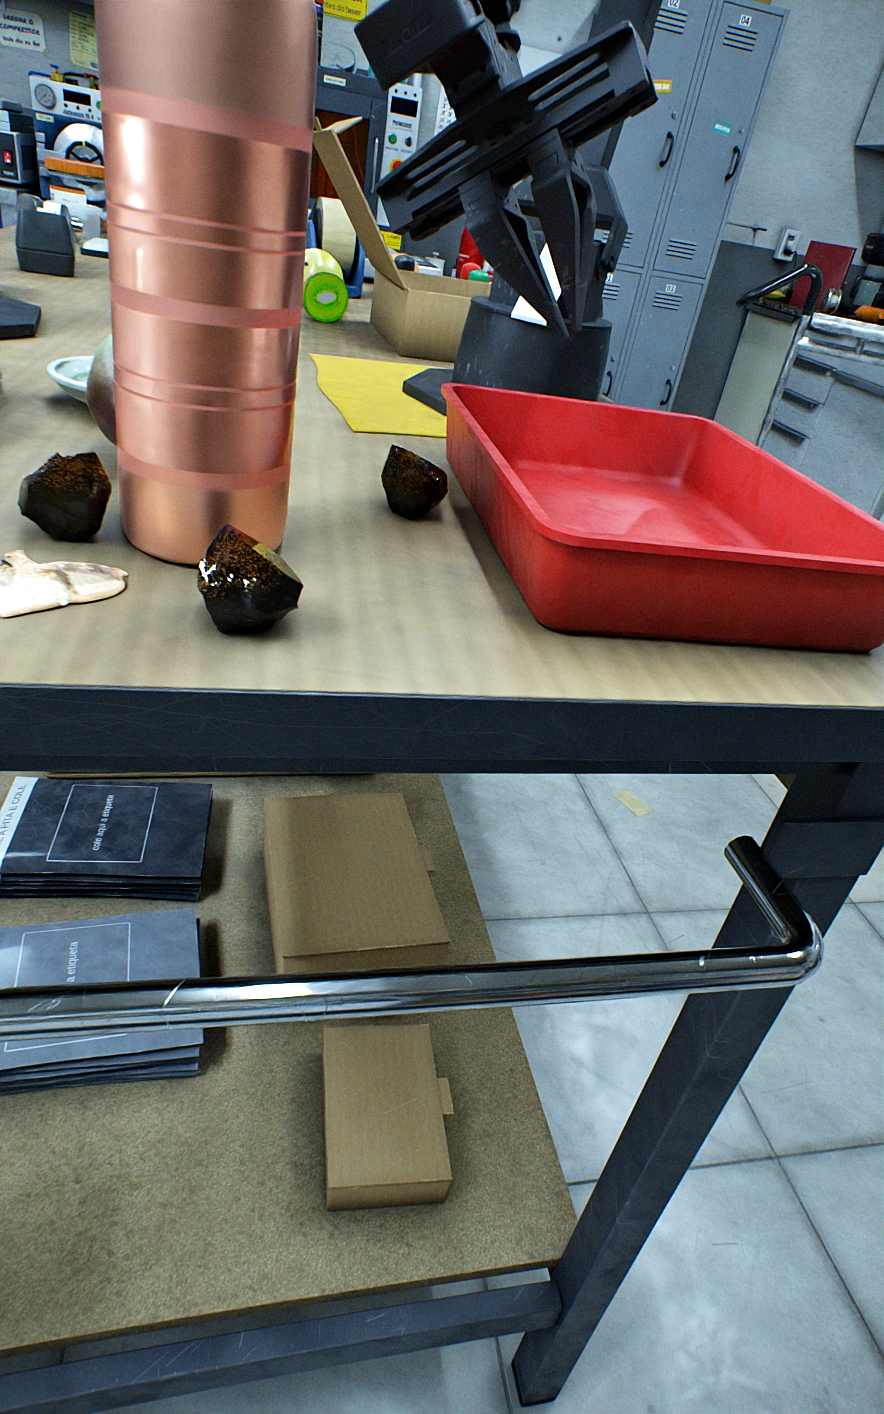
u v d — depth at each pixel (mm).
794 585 358
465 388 540
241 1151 806
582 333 659
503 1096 900
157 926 962
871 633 383
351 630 333
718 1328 945
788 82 3371
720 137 3071
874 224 3747
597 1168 1081
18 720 273
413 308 851
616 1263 699
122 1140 796
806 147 3516
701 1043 548
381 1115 813
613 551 334
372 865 1031
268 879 1066
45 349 658
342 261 1205
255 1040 910
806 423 3432
